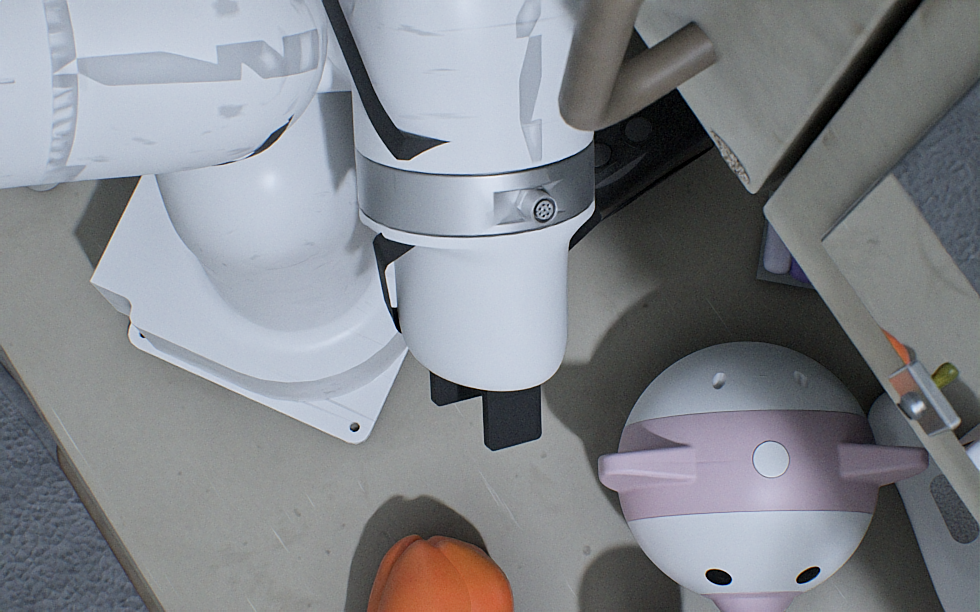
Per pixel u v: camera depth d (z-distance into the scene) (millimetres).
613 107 377
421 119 545
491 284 566
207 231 644
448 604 807
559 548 886
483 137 544
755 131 392
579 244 914
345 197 651
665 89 385
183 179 637
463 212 554
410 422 895
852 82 348
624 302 910
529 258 564
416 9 530
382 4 537
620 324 908
